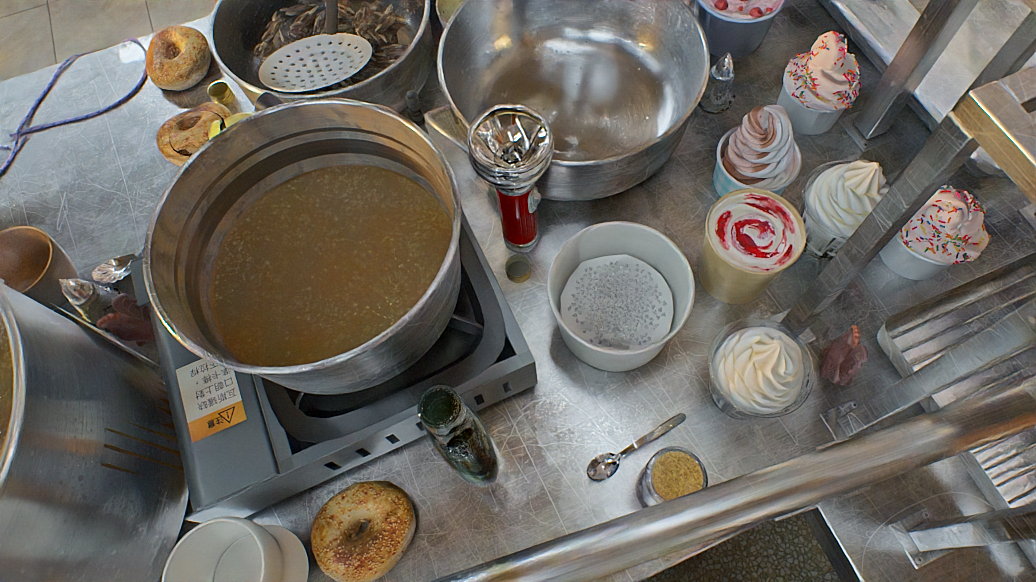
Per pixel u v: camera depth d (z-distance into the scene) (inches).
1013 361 26.81
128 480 21.91
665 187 30.93
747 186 28.46
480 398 26.32
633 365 26.44
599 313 26.85
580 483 25.37
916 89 30.90
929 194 17.49
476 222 30.47
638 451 25.81
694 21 29.29
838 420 25.80
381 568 23.64
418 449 26.13
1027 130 14.09
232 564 24.00
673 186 30.94
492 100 33.28
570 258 26.90
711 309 28.24
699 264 28.50
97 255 30.40
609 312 26.85
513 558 18.68
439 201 24.26
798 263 29.03
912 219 26.65
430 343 22.84
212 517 23.17
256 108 27.01
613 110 32.92
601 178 27.72
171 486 24.34
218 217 23.45
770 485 18.94
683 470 22.17
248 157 23.26
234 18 32.81
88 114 33.78
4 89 34.90
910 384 20.61
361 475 25.78
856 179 25.18
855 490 19.63
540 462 25.76
